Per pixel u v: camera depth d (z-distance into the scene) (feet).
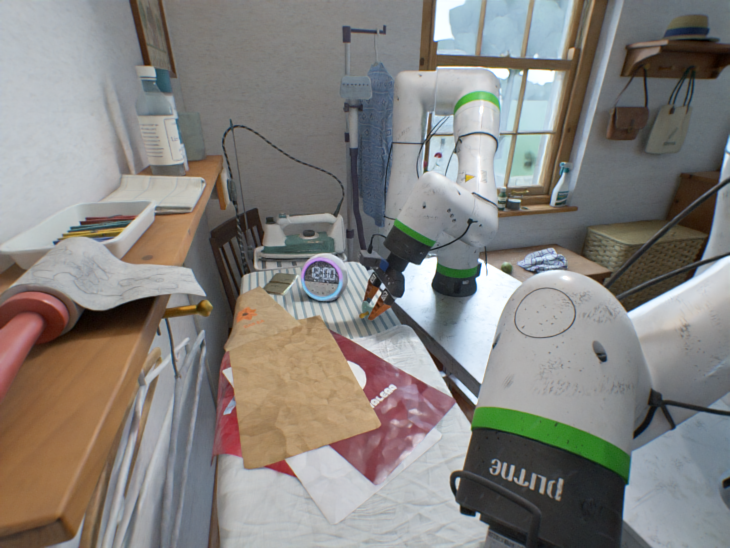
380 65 4.594
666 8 6.426
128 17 3.036
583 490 0.701
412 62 5.662
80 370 0.829
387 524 1.538
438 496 1.648
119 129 2.537
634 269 7.204
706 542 1.794
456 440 1.906
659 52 6.085
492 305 3.778
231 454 1.803
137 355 0.910
